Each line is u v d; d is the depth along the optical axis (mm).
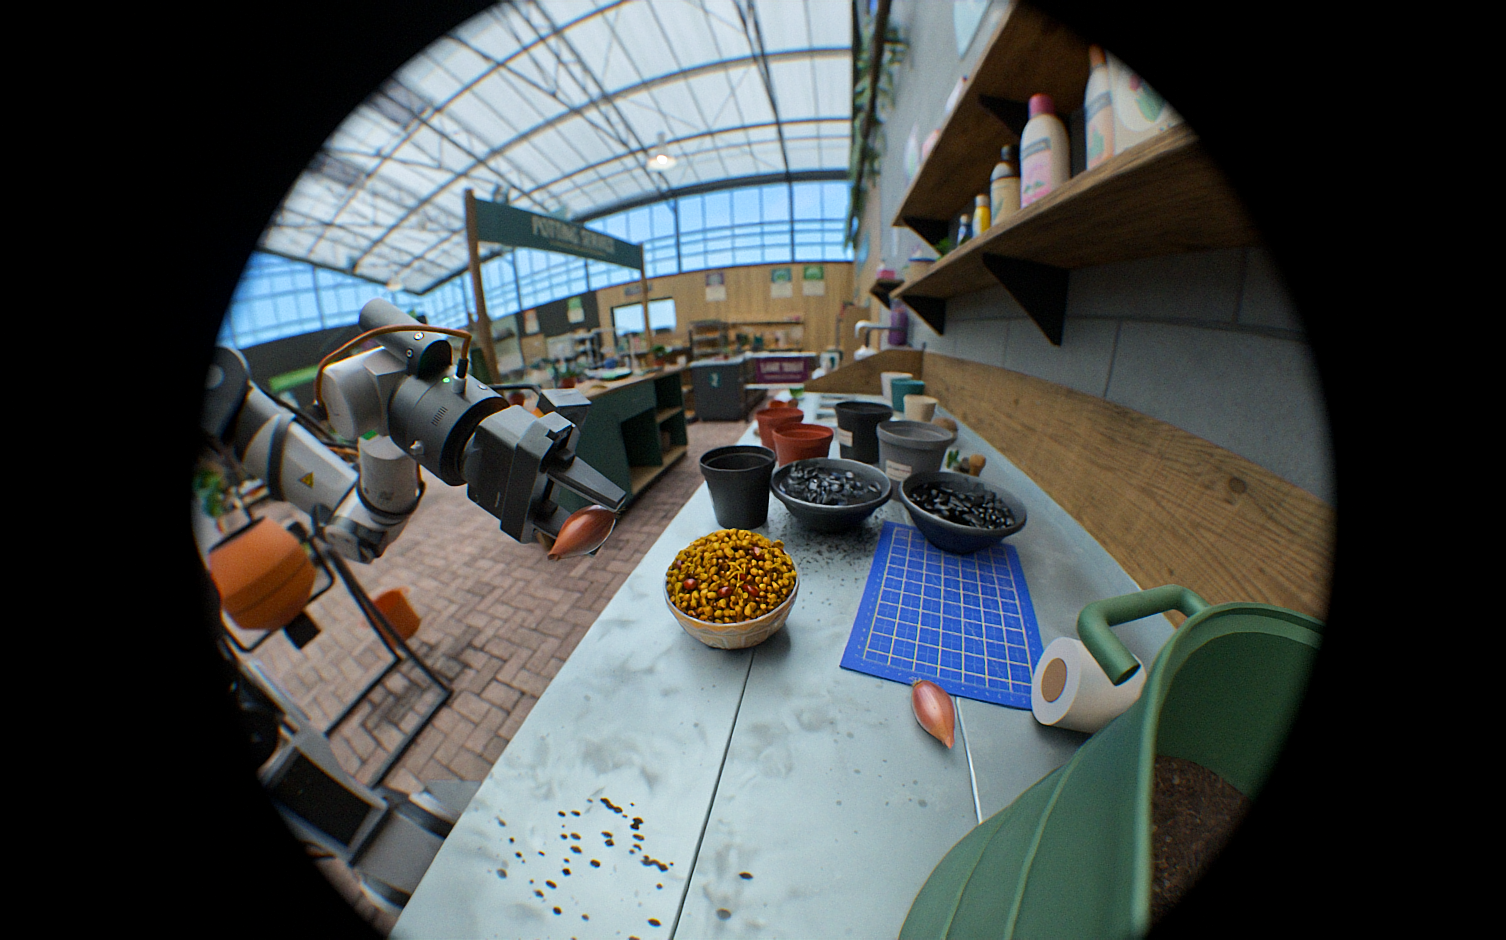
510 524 239
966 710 255
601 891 140
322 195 2703
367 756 699
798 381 4303
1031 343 644
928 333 1514
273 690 178
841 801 202
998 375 761
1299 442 112
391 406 175
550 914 119
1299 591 99
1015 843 85
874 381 1602
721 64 3054
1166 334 272
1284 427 127
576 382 4847
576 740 242
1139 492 325
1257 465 152
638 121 4208
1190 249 187
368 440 220
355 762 658
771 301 7573
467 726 942
